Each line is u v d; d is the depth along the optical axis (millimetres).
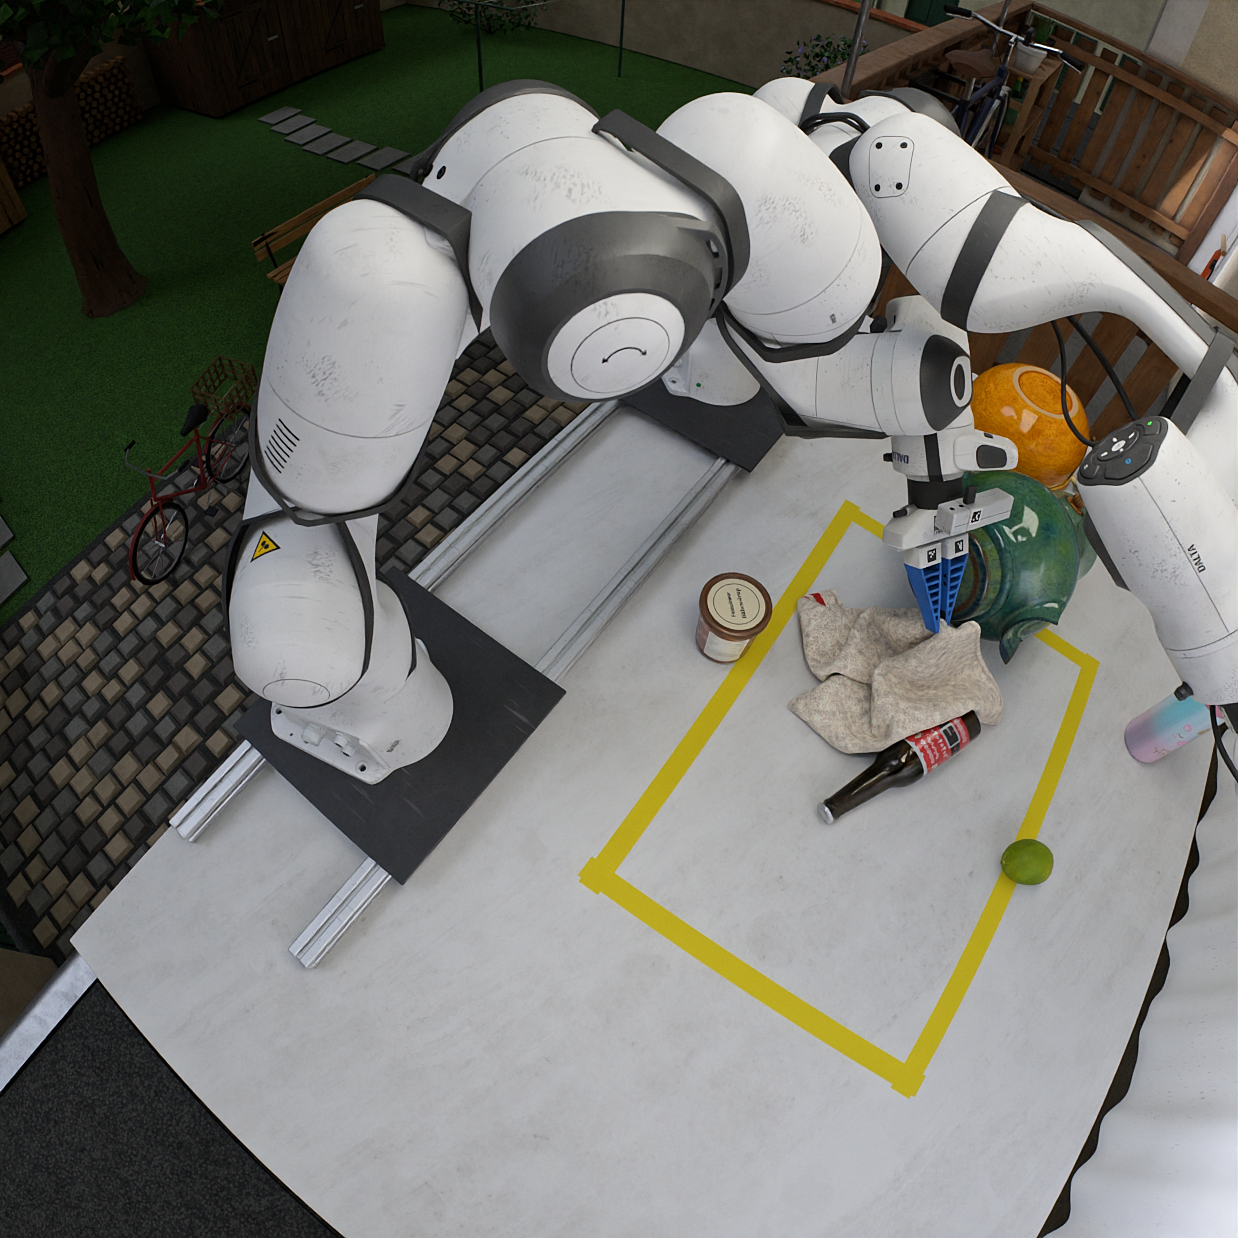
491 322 331
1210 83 2524
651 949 748
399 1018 693
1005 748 886
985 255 439
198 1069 638
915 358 573
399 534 5720
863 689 901
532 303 300
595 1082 672
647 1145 639
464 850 794
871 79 1687
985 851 814
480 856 791
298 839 785
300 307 334
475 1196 601
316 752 795
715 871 796
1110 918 767
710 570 1005
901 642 847
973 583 808
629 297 300
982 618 842
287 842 782
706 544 1027
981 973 737
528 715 845
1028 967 739
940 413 587
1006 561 797
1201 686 382
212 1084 632
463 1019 698
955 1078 675
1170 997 681
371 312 327
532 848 800
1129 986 721
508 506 1014
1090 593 1023
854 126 526
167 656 5036
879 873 799
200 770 4611
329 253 316
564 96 357
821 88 573
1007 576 800
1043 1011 711
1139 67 2711
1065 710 917
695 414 1109
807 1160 632
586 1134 643
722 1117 656
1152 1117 566
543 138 319
